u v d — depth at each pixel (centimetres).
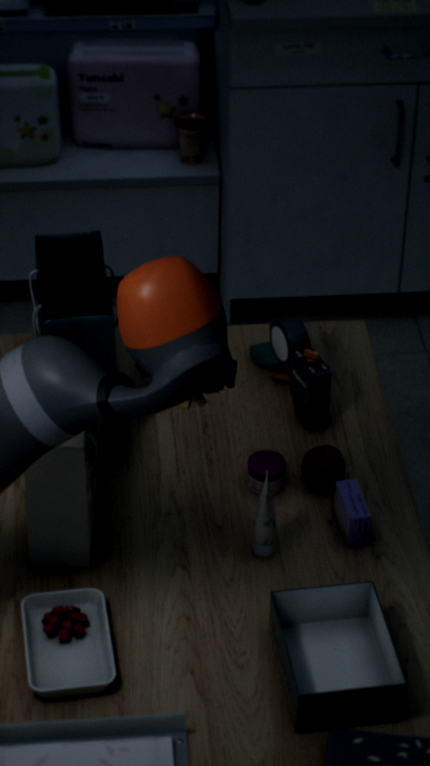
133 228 455.7
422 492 409.9
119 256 460.6
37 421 217.3
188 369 210.4
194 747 233.3
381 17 408.0
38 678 241.8
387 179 437.6
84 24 432.8
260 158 430.4
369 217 444.0
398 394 439.8
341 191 438.5
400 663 236.0
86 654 245.7
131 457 281.1
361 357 303.9
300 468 279.7
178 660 245.8
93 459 255.4
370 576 260.1
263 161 431.0
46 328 262.0
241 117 422.9
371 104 424.2
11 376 217.6
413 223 446.4
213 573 260.0
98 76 442.0
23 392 216.5
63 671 243.1
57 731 235.1
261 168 432.2
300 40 412.0
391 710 235.9
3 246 455.3
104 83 443.2
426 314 468.1
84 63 440.2
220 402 293.0
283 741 234.4
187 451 282.6
